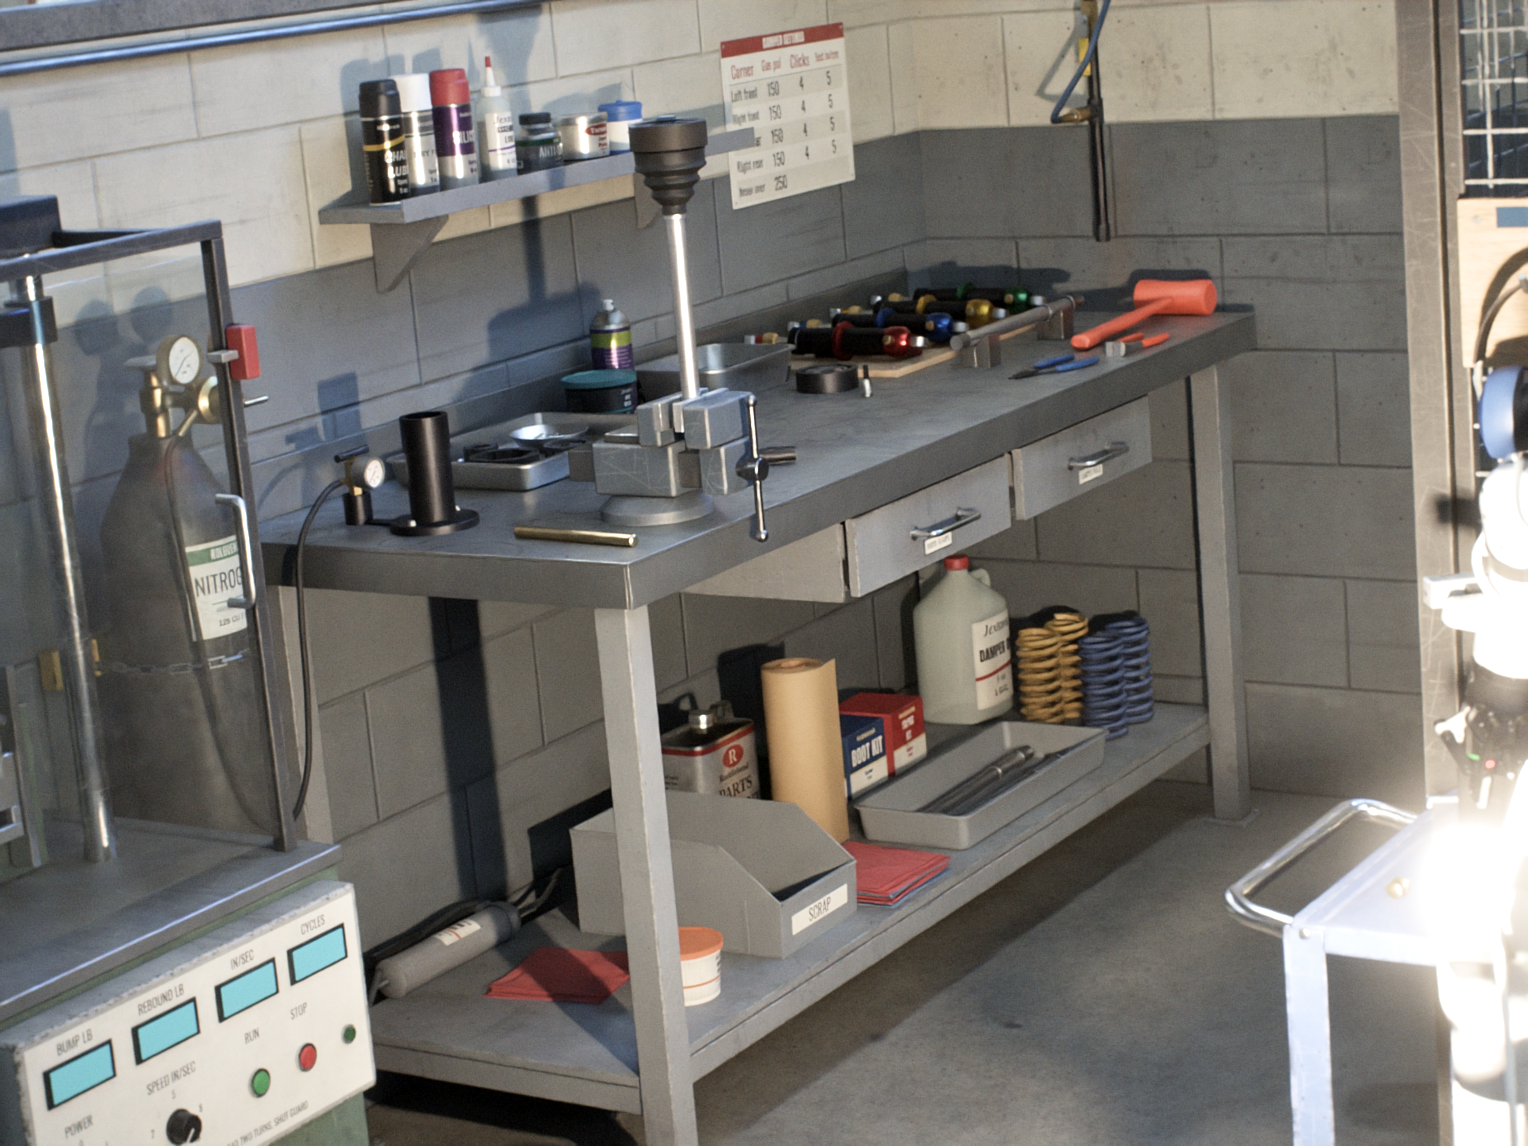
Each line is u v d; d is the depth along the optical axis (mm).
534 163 4608
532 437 4642
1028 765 5242
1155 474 5645
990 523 4600
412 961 4398
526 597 3899
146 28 4051
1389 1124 4175
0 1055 3174
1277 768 5644
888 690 5745
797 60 5377
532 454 4385
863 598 5654
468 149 4445
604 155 4710
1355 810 3103
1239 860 5298
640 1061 4019
